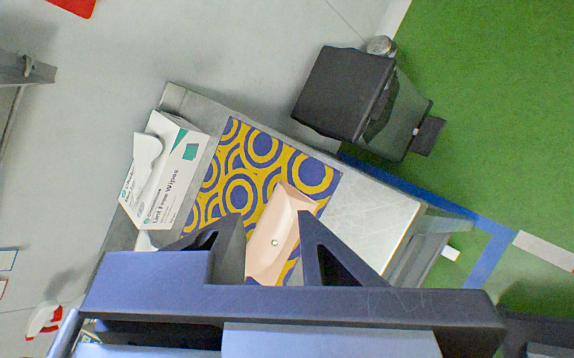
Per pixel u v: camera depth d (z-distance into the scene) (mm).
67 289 889
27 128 673
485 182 1035
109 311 72
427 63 1226
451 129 1129
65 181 767
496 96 1058
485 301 59
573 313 853
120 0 688
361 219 456
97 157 793
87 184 805
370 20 1283
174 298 72
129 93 781
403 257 785
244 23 910
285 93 1136
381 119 940
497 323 56
